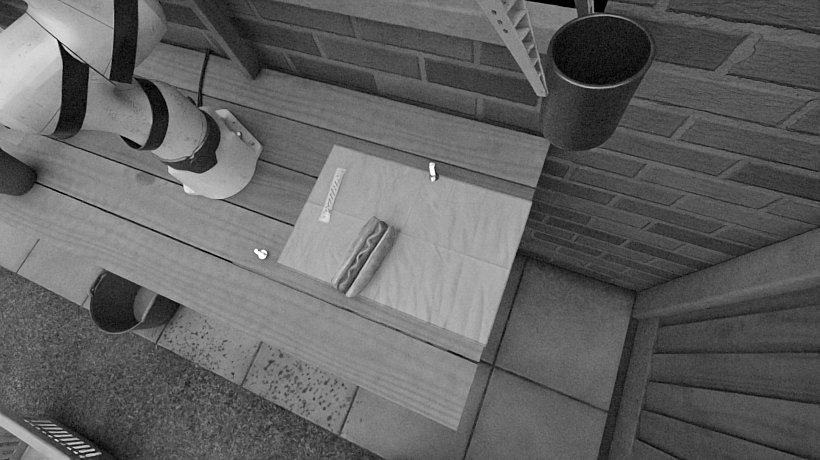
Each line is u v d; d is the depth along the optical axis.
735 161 0.622
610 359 1.349
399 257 0.692
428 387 0.617
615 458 1.204
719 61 0.476
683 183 0.724
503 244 0.673
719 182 0.683
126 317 1.618
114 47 0.480
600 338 1.375
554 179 0.889
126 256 0.775
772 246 0.788
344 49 0.736
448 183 0.725
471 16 0.512
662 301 1.182
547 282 1.463
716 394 0.855
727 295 0.886
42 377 1.633
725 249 0.890
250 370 1.516
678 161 0.673
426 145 0.759
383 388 0.626
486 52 0.607
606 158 0.742
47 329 1.703
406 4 0.534
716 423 0.836
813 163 0.566
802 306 0.718
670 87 0.538
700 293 0.991
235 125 0.831
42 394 1.608
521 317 1.436
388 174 0.750
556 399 1.333
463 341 0.631
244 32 0.811
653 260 1.099
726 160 0.627
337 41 0.722
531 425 1.319
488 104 0.726
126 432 1.508
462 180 0.724
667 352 1.136
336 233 0.725
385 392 0.623
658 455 0.995
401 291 0.672
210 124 0.679
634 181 0.778
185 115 0.620
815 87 0.461
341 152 0.781
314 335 0.670
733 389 0.821
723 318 0.918
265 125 0.832
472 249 0.678
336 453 1.377
